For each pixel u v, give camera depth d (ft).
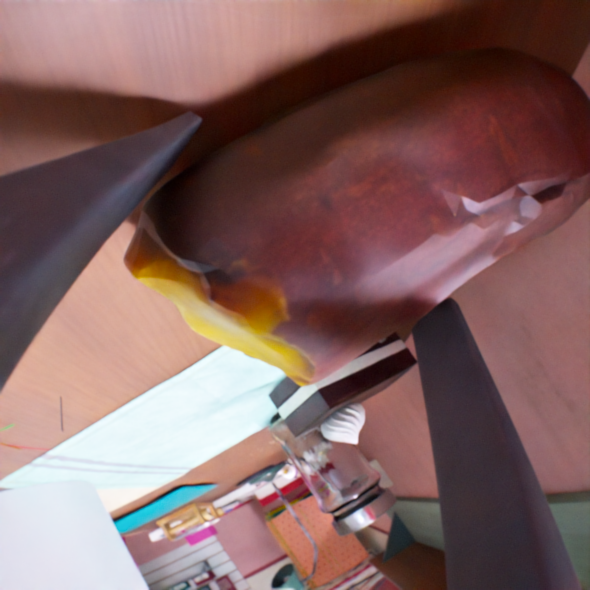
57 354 0.417
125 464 0.925
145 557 7.536
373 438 3.050
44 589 0.548
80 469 0.773
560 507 1.085
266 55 0.262
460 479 0.232
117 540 0.817
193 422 0.939
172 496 1.730
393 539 3.335
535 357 1.030
